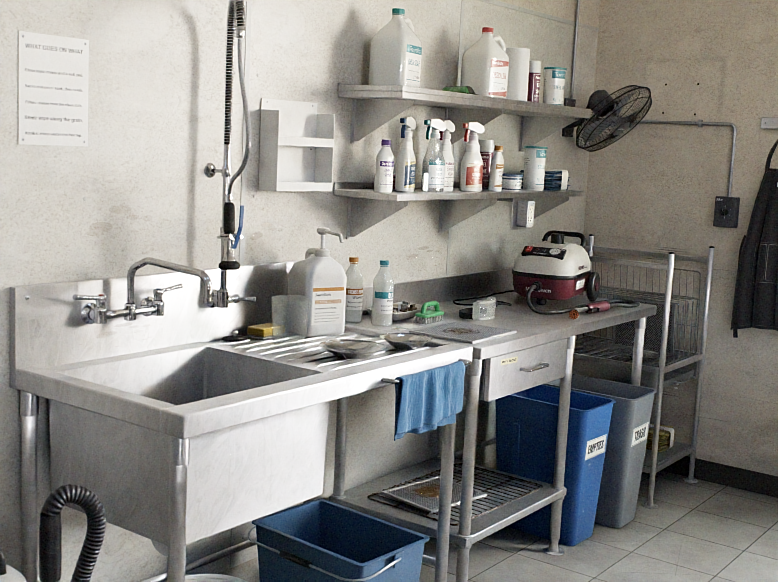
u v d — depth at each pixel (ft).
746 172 15.583
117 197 9.476
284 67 11.031
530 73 14.341
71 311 9.117
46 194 8.870
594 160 17.038
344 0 11.681
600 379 14.762
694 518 14.610
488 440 15.074
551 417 13.243
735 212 15.570
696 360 15.801
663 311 15.689
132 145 9.542
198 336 10.378
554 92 14.634
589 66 16.688
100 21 9.100
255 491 8.640
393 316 12.171
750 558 13.241
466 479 11.148
